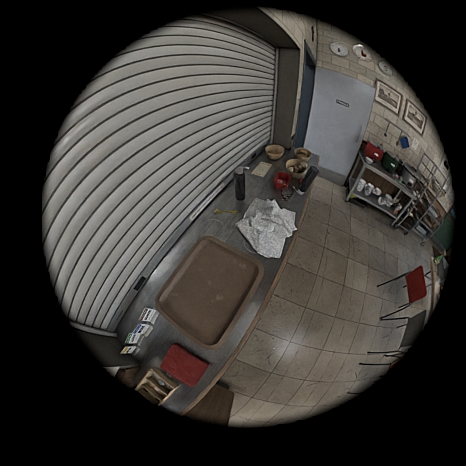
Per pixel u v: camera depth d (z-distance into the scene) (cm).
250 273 60.8
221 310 50.3
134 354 29.2
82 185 19.8
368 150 152.5
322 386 56.0
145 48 11.1
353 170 215.1
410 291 65.6
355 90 111.6
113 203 33.0
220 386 62.4
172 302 50.4
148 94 26.4
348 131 170.4
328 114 169.8
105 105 15.5
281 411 38.0
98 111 14.5
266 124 117.0
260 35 37.9
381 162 155.1
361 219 196.0
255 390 64.8
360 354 71.5
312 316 116.7
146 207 47.7
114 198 32.9
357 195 198.0
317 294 131.6
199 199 78.6
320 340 97.8
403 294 102.1
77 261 20.4
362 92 106.4
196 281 57.6
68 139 9.1
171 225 65.2
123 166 32.3
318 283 139.5
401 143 117.1
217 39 27.6
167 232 63.8
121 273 41.7
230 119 71.6
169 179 53.9
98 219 28.4
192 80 36.8
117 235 37.4
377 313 100.4
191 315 47.8
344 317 109.5
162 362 29.9
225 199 91.8
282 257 67.7
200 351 39.2
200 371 30.7
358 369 56.5
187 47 22.4
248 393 61.9
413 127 78.7
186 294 53.5
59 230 12.8
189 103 43.2
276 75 83.3
